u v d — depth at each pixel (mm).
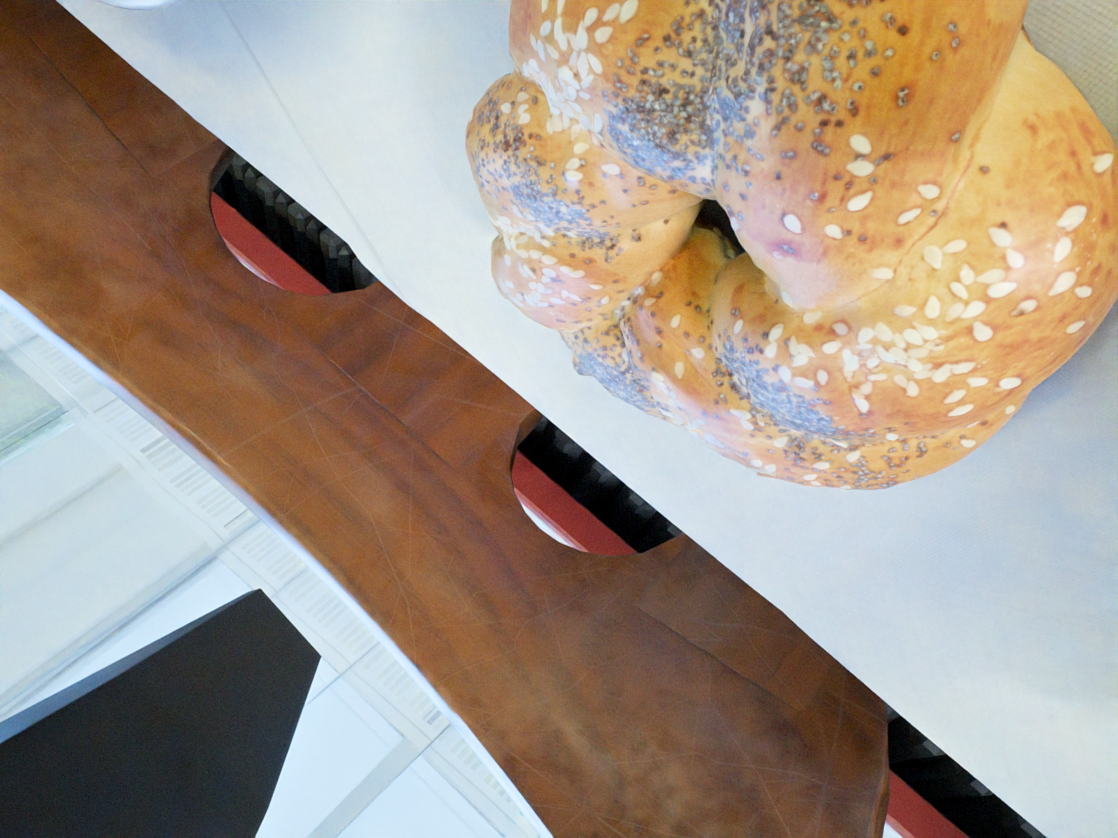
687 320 122
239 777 73
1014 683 167
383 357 343
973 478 139
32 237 323
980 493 140
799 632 280
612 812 261
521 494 684
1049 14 91
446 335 349
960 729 189
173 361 330
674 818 255
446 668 295
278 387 335
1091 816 178
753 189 92
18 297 320
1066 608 144
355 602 311
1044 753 175
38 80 325
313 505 322
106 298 328
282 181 238
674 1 90
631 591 301
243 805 72
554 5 98
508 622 301
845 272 94
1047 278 89
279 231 932
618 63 94
